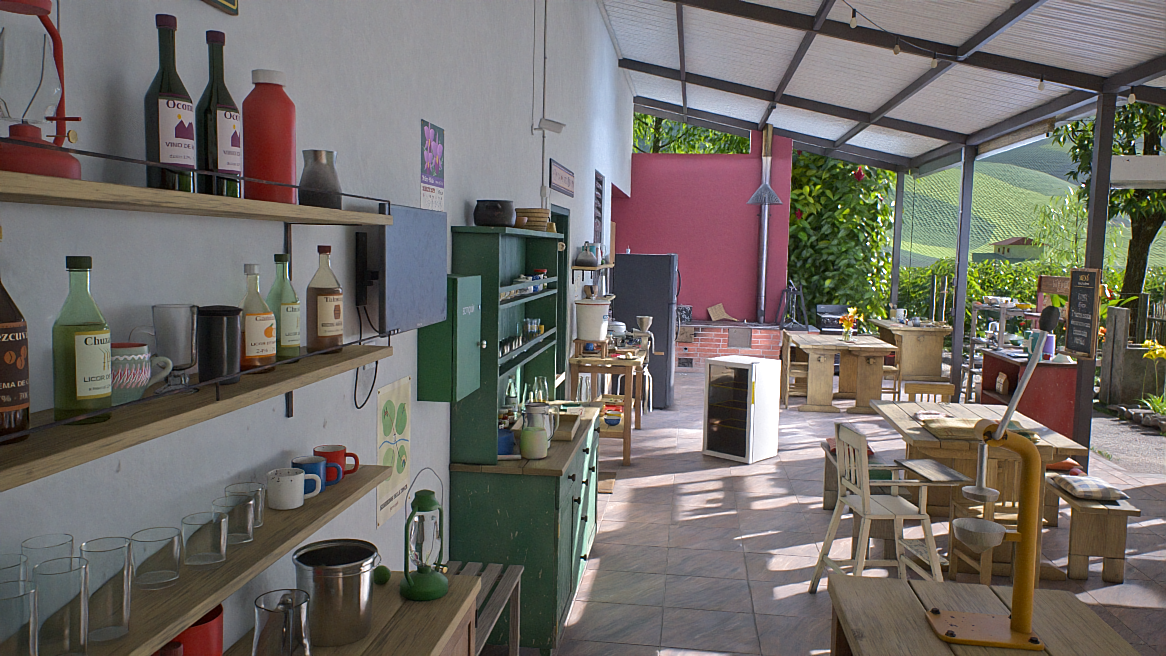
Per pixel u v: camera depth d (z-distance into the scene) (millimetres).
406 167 3068
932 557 4272
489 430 3712
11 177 1021
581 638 4098
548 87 5914
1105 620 4467
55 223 1402
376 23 2745
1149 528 6004
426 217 2888
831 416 9769
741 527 5786
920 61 7869
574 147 7264
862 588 2128
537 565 3736
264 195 1812
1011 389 8586
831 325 12924
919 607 2024
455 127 3672
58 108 1250
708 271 13673
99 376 1280
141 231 1616
